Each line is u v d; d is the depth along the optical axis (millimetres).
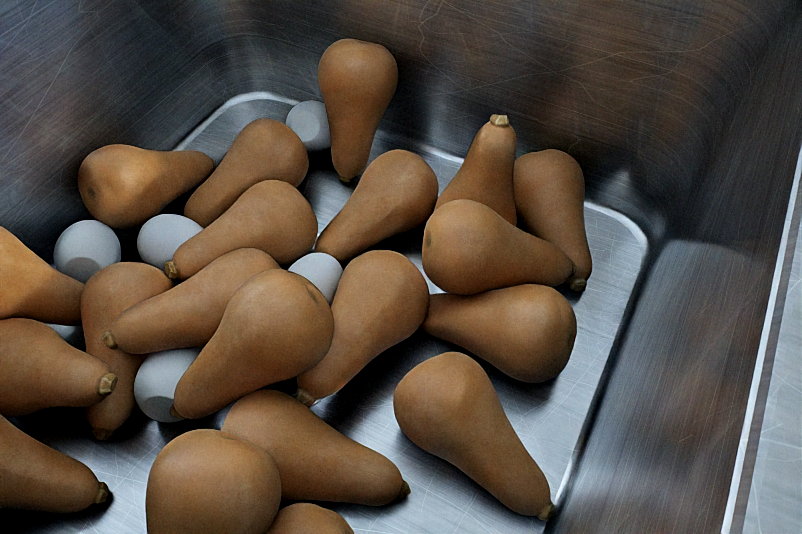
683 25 439
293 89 656
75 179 530
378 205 513
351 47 533
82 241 491
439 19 523
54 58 476
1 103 451
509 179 487
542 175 514
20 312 445
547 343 425
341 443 399
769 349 164
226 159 547
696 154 473
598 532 268
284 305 367
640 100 490
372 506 417
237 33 622
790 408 152
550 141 554
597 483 323
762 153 270
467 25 515
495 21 501
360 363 426
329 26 580
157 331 416
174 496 310
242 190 542
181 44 584
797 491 140
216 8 598
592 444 405
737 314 200
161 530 313
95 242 495
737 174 308
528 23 490
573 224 510
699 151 469
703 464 170
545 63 506
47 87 479
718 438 167
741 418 156
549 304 433
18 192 487
